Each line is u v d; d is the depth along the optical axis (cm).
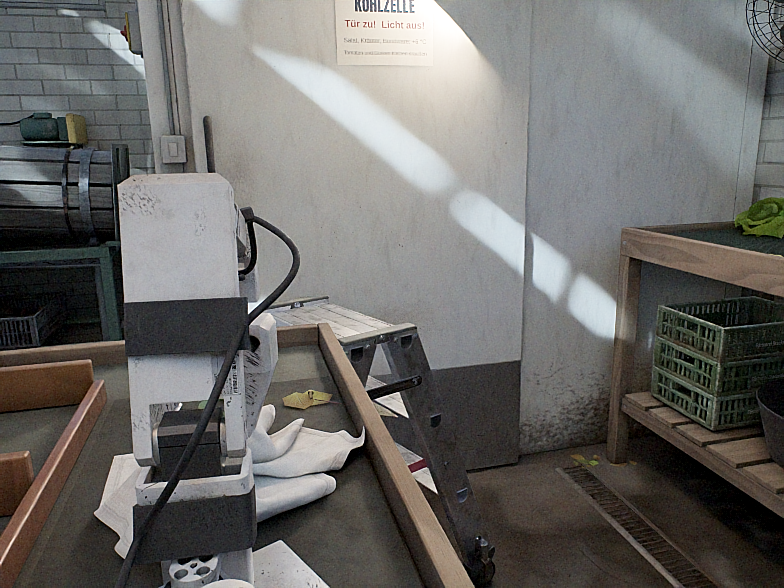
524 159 203.7
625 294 213.9
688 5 213.0
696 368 194.6
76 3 344.0
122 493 48.4
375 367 207.1
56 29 340.5
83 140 343.8
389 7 182.3
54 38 341.3
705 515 197.1
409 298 204.6
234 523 29.9
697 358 193.6
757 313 217.3
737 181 234.2
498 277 210.9
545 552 180.9
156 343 29.4
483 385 218.7
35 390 69.7
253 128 180.5
